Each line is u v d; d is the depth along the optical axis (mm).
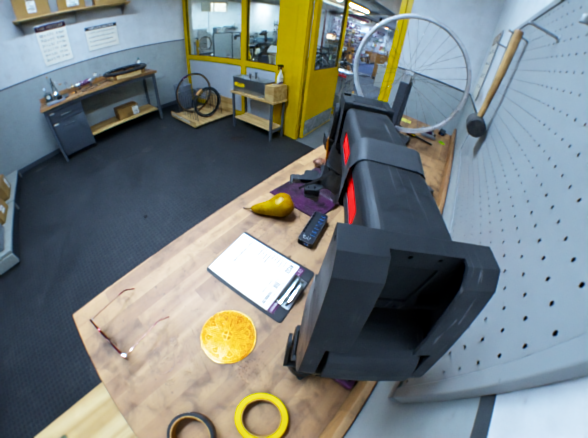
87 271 1322
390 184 124
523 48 321
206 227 653
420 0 1229
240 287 522
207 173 2309
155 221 1768
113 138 2834
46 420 570
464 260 82
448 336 91
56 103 1842
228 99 3356
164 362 371
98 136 2890
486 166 386
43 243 1398
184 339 416
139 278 503
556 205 125
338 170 344
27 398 603
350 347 99
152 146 2674
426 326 122
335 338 97
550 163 152
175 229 1732
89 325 385
